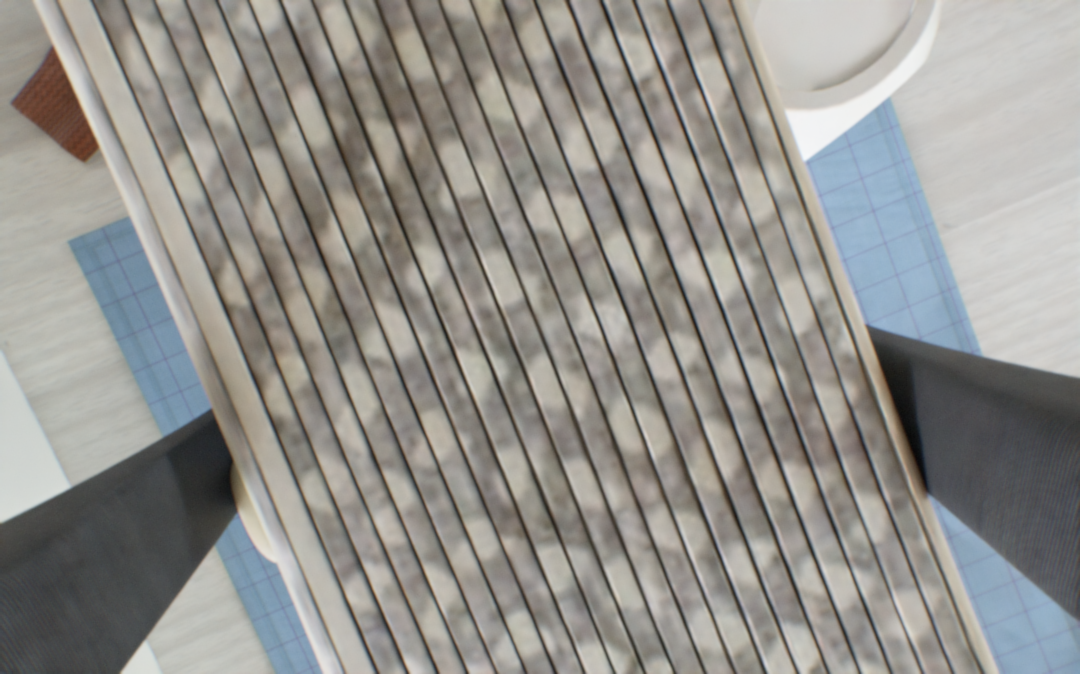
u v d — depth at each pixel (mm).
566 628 77
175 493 77
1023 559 61
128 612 67
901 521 74
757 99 72
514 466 75
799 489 74
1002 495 62
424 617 76
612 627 75
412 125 72
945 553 75
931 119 330
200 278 74
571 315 73
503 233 73
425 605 76
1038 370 65
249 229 74
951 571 75
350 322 74
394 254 73
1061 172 335
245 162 73
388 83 72
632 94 72
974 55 329
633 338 74
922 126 330
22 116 313
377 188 73
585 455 74
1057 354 342
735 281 73
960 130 331
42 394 323
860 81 199
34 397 323
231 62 72
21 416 311
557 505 75
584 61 72
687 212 73
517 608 76
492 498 75
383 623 76
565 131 72
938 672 75
